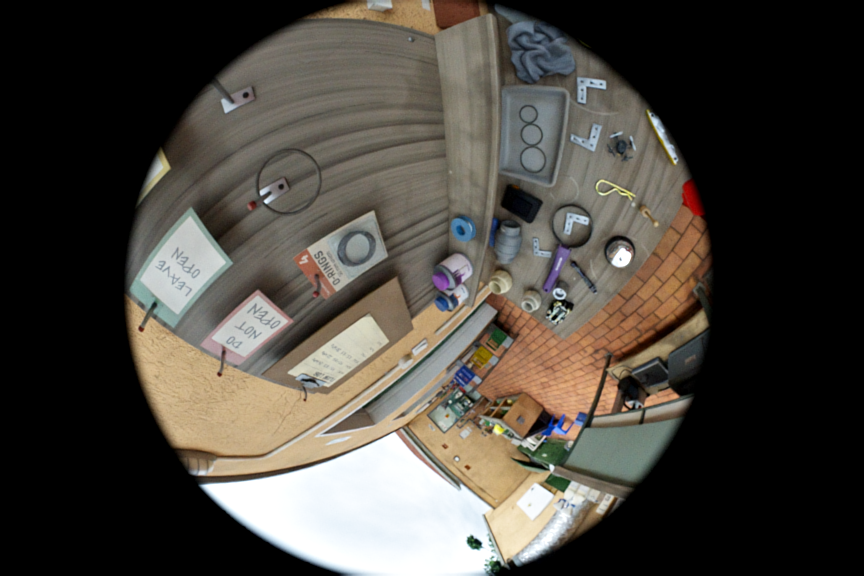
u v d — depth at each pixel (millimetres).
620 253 195
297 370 244
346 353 321
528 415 2271
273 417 311
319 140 125
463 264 377
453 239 390
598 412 1108
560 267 370
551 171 259
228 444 184
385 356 571
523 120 220
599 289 302
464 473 3374
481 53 72
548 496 1378
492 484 2882
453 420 6720
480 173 227
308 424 474
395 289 319
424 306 515
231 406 186
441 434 4481
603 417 510
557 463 1716
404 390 1569
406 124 173
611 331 813
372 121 145
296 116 89
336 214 198
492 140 172
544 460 2067
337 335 276
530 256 462
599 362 995
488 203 255
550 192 298
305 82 66
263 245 147
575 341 1203
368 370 546
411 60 98
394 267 334
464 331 1944
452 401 7394
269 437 332
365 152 170
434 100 163
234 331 131
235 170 80
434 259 413
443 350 1812
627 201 149
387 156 192
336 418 617
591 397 1186
